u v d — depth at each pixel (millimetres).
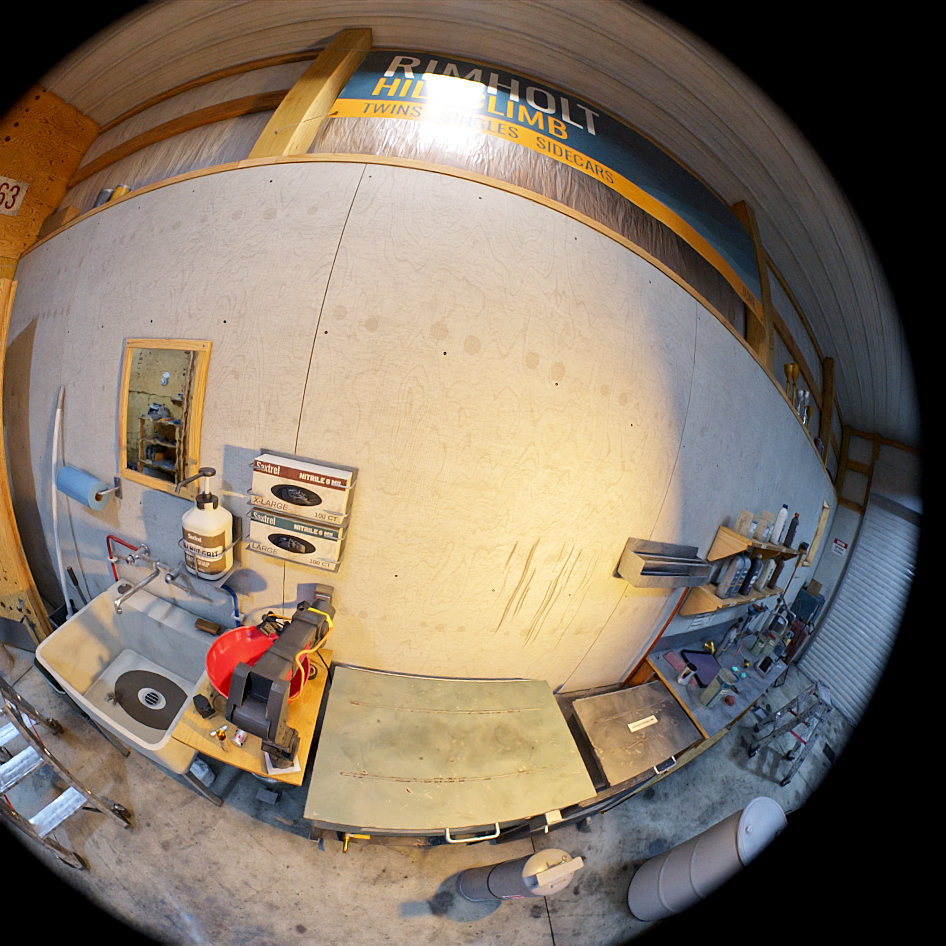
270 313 656
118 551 843
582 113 404
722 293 693
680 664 826
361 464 745
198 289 632
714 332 607
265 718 303
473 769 508
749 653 714
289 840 524
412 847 582
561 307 639
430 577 820
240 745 453
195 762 661
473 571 815
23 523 864
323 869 412
